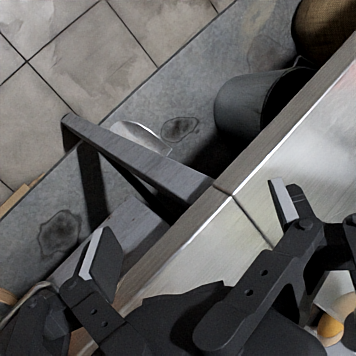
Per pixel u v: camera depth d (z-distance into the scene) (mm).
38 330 137
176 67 992
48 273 966
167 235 326
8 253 901
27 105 1020
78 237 982
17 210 887
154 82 973
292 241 130
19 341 132
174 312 122
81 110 1097
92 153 943
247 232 333
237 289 113
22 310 148
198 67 1023
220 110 1041
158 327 118
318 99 336
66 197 939
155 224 422
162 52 1171
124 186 1009
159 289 303
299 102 351
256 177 321
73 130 926
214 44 1028
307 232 131
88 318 124
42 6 969
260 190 328
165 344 111
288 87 969
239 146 1161
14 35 955
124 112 955
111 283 173
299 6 1105
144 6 1104
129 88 1150
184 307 122
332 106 346
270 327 103
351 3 927
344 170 379
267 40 1110
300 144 337
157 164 501
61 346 149
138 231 432
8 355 127
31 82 1009
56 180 916
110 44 1087
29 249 925
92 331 118
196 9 1187
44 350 135
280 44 1138
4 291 900
